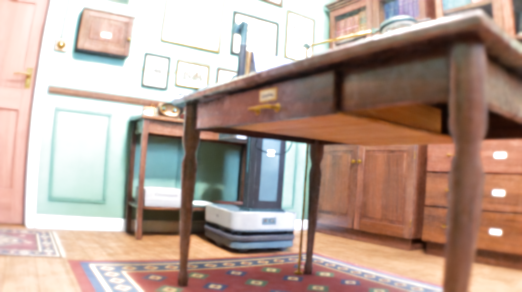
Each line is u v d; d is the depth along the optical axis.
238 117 1.237
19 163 2.412
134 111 2.808
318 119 1.002
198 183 3.075
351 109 0.878
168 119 2.578
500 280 1.757
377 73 0.810
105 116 2.689
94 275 1.541
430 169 2.537
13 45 2.388
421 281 1.801
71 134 2.553
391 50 0.733
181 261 1.559
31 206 2.373
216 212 2.528
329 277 1.868
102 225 2.645
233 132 1.695
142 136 2.506
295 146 3.605
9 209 2.363
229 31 3.246
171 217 2.954
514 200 2.005
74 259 1.761
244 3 3.328
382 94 0.795
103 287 1.402
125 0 2.752
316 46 3.766
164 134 2.876
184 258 1.559
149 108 2.601
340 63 0.859
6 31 2.354
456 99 0.622
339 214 3.231
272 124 1.171
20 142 2.418
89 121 2.625
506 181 2.062
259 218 2.375
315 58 0.891
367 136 1.306
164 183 2.930
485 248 2.127
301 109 0.981
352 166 3.153
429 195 2.524
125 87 2.770
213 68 3.164
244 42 2.539
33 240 1.993
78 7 2.561
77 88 2.575
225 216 2.410
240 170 3.290
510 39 0.615
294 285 1.700
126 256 1.980
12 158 2.396
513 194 2.015
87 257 1.840
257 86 1.162
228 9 3.241
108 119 2.701
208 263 2.010
